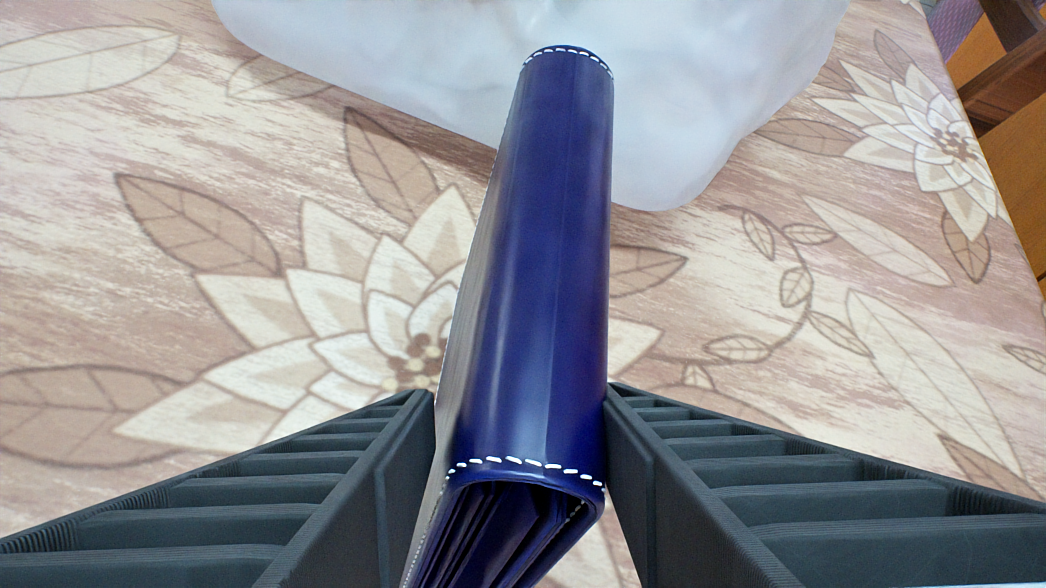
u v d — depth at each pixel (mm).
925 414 253
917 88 417
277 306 213
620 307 248
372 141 270
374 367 208
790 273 283
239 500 67
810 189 323
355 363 208
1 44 253
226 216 230
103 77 255
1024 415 265
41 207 214
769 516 58
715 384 237
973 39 1672
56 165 226
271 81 277
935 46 464
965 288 306
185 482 68
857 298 283
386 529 73
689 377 236
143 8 285
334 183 251
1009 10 612
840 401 246
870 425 243
